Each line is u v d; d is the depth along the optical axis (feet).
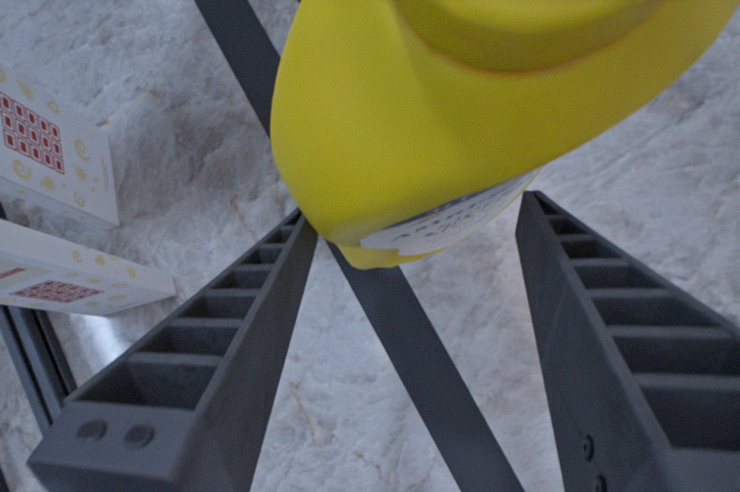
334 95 0.264
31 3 1.377
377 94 0.245
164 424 0.228
